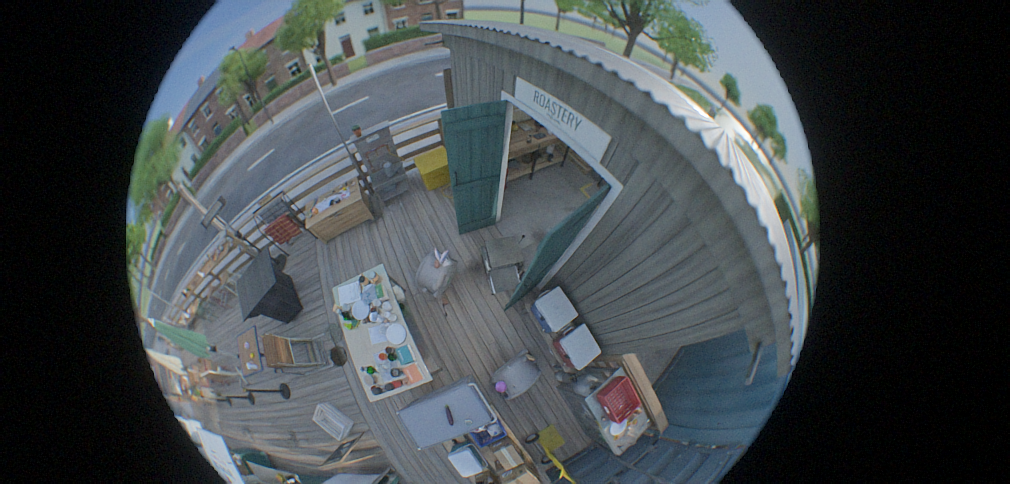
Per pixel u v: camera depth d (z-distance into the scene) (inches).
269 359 60.32
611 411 47.66
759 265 8.93
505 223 135.15
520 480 44.33
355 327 73.53
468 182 94.55
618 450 41.03
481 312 108.96
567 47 25.82
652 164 31.08
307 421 70.48
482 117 67.90
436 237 131.65
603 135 39.17
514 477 46.22
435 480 60.43
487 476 55.71
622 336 58.95
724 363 35.91
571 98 41.55
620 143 36.17
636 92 19.99
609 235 52.35
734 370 26.36
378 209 144.11
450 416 56.88
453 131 69.25
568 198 144.27
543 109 52.03
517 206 141.42
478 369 94.37
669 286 36.28
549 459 61.51
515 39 33.36
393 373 61.68
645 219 38.49
